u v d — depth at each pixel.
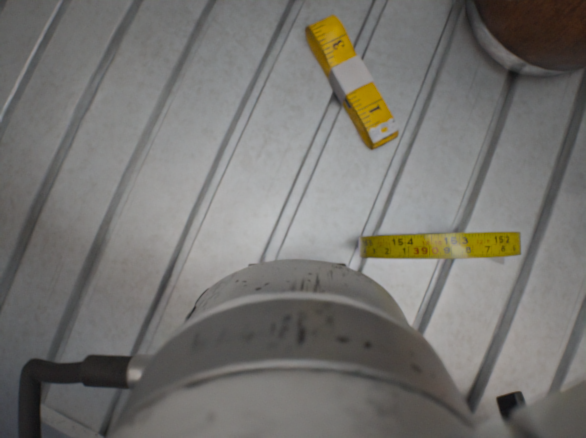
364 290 0.110
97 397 0.256
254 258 0.261
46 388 0.268
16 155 0.267
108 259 0.262
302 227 0.263
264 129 0.267
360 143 0.266
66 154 0.279
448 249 0.173
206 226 0.263
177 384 0.057
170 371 0.061
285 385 0.050
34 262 0.262
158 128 0.269
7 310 0.260
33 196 0.265
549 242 0.261
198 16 0.273
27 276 0.261
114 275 0.261
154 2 0.274
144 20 0.273
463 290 0.259
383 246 0.191
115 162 0.266
